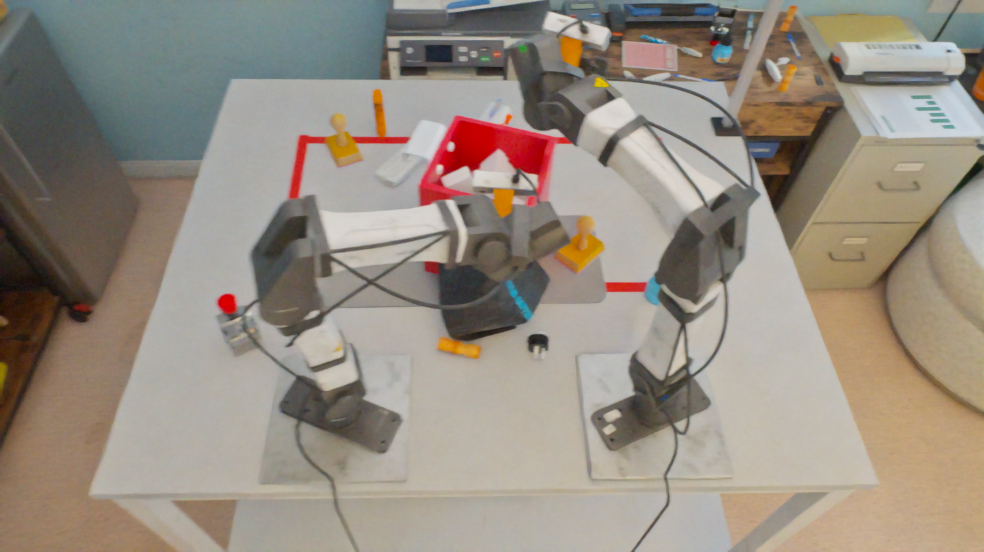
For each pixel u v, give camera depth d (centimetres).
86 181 214.7
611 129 80.2
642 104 161.3
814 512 118.8
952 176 192.4
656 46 196.6
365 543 158.8
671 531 162.0
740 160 149.8
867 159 186.0
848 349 222.0
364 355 115.8
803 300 126.4
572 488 103.5
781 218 224.6
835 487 105.4
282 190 141.1
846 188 195.2
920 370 217.7
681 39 201.3
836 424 110.9
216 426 108.3
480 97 161.6
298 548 157.8
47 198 189.7
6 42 177.7
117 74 226.5
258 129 152.8
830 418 111.5
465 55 171.6
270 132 152.2
